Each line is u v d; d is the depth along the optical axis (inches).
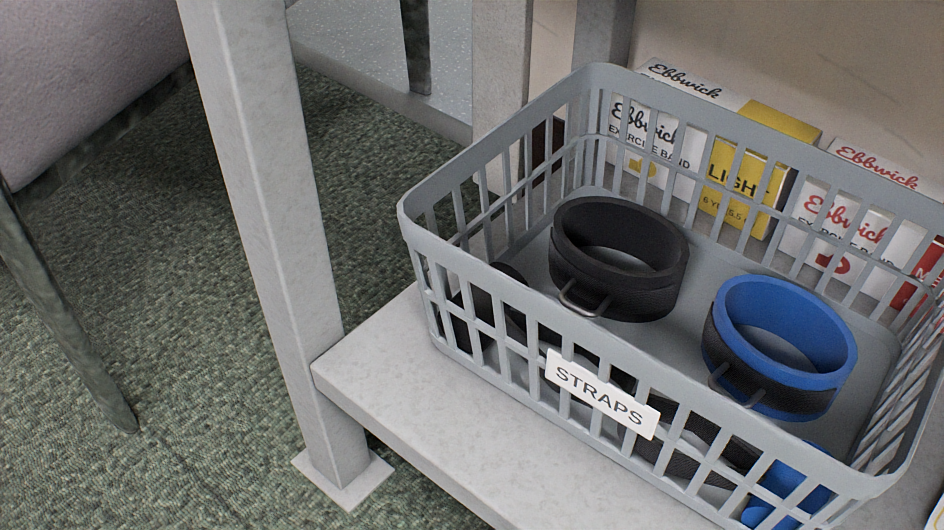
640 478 18.71
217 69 14.59
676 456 17.84
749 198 22.37
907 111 22.59
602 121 24.24
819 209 22.63
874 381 20.60
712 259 24.02
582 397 17.59
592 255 24.08
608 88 23.44
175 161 40.24
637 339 21.69
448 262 17.67
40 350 30.91
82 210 37.37
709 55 26.44
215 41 14.01
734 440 18.04
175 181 39.03
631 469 18.64
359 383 20.69
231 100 14.93
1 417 28.42
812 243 21.69
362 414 20.44
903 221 21.13
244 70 14.56
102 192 38.39
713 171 24.62
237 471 27.22
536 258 23.96
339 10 52.62
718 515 17.34
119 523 25.51
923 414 14.08
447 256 17.51
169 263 34.75
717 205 25.30
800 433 19.42
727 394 19.05
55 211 37.31
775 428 13.84
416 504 26.49
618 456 18.62
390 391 20.52
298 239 18.34
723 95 25.59
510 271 21.30
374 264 34.88
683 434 19.44
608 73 23.14
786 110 25.60
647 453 18.62
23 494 26.07
